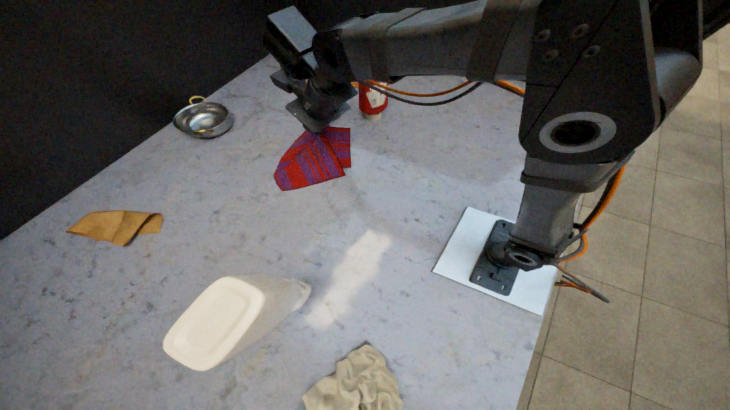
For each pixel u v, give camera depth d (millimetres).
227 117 591
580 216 1372
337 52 220
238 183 539
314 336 391
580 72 113
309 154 527
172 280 440
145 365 378
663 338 1079
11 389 368
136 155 587
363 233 474
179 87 607
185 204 517
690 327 1096
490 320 395
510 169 537
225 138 606
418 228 475
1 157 426
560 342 1083
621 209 1386
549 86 126
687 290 1171
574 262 1250
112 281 442
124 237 460
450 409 342
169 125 634
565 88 122
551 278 412
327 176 536
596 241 1300
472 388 353
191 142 603
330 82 281
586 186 173
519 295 400
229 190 531
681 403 971
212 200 520
